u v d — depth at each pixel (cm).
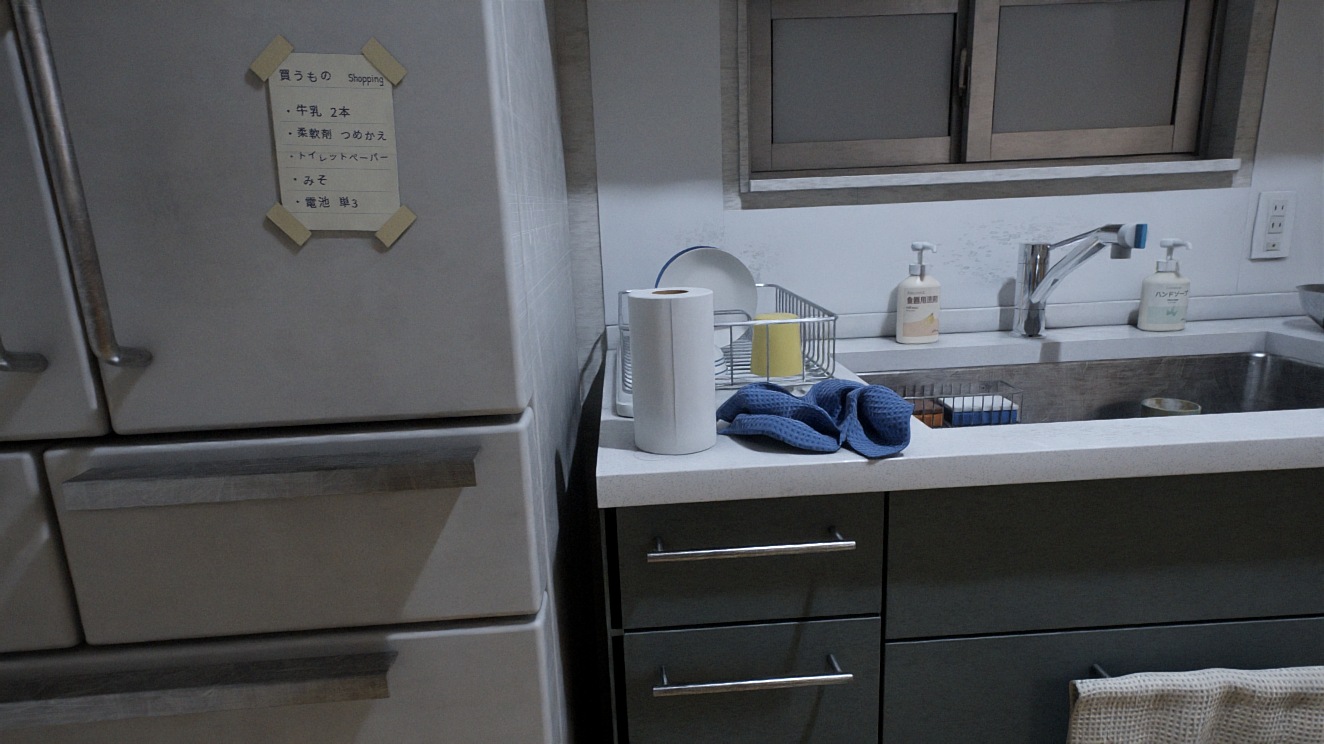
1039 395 127.0
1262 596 81.8
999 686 82.6
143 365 59.4
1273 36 129.1
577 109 125.6
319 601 65.6
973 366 125.5
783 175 135.0
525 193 70.2
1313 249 138.0
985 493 77.3
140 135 56.3
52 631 64.8
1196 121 137.9
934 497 77.1
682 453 76.6
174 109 56.1
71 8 54.2
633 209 129.5
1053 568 79.7
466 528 64.8
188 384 60.7
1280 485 78.9
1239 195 135.0
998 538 78.5
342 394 61.6
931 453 74.1
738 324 89.4
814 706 81.9
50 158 52.0
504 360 61.7
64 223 53.0
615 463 74.9
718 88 125.8
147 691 63.1
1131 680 78.9
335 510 63.8
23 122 55.8
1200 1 133.2
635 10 122.4
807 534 77.2
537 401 71.1
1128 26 134.1
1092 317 137.3
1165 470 75.1
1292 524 80.1
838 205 131.7
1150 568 80.3
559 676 78.2
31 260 57.9
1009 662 82.0
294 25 55.2
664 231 130.6
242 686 63.3
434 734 69.2
